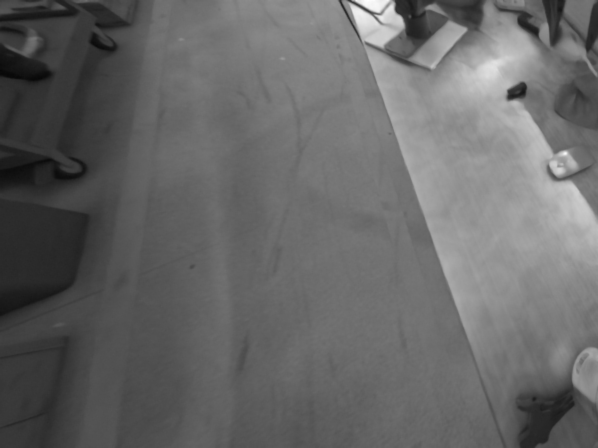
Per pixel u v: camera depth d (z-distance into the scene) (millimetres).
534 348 356
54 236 816
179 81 1254
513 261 411
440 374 893
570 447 311
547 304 389
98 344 765
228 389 773
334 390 819
